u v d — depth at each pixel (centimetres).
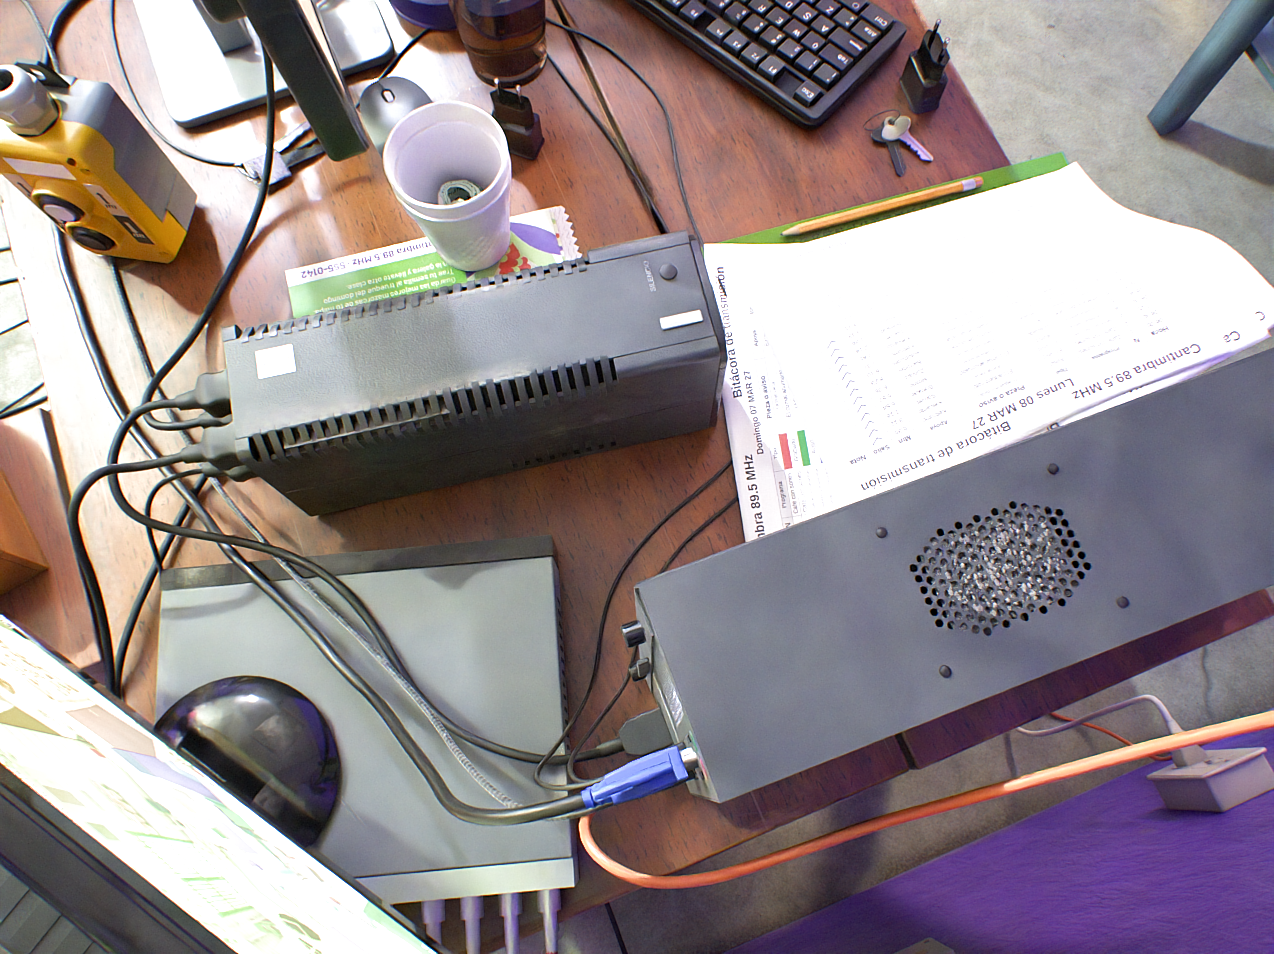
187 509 69.9
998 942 86.0
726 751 37.6
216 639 63.5
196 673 62.9
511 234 76.5
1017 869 109.0
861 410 70.1
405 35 82.4
